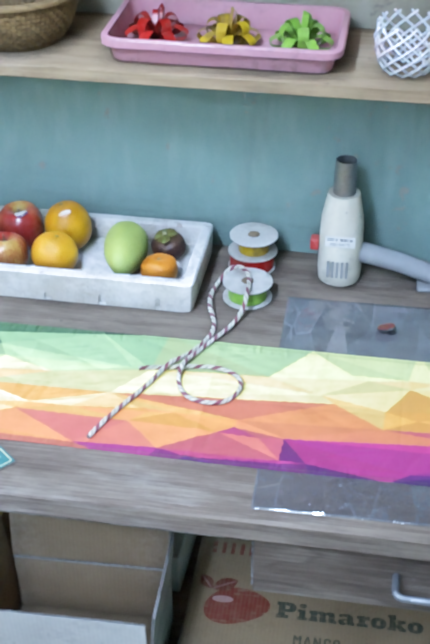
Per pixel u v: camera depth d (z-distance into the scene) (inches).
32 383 69.07
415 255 80.76
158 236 79.03
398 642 82.24
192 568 89.68
